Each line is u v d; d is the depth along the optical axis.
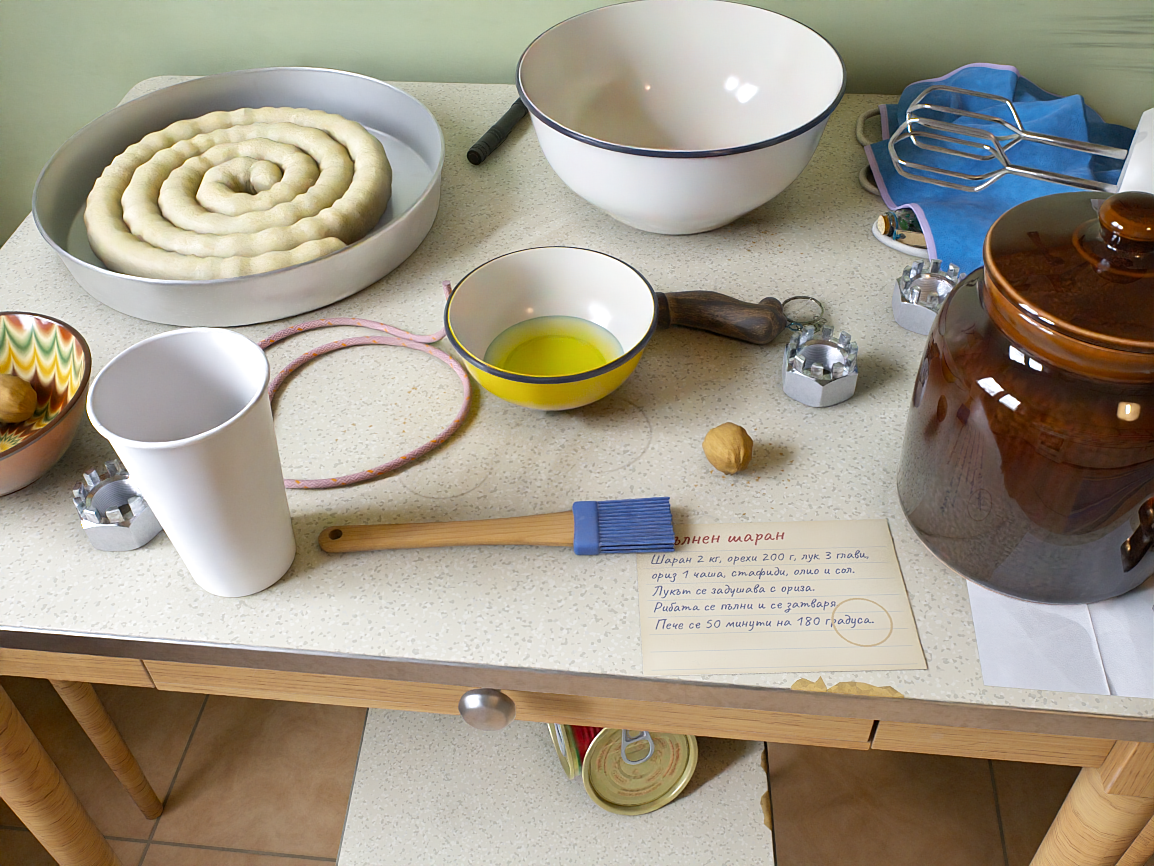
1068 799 0.727
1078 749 0.661
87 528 0.648
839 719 0.663
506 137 0.983
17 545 0.669
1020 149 0.871
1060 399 0.529
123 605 0.635
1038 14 0.980
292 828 1.330
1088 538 0.565
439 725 0.914
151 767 1.393
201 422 0.627
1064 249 0.536
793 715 0.666
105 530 0.650
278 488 0.608
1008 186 0.876
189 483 0.556
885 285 0.823
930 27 0.999
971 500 0.585
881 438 0.711
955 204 0.860
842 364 0.712
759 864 0.823
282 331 0.796
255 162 0.904
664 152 0.757
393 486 0.694
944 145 0.892
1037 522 0.567
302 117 0.957
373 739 0.906
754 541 0.653
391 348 0.789
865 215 0.889
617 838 0.841
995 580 0.610
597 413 0.735
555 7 1.025
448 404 0.746
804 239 0.868
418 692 0.696
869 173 0.932
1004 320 0.542
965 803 1.327
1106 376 0.519
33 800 0.861
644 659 0.598
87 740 1.423
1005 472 0.558
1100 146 0.663
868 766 1.365
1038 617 0.610
